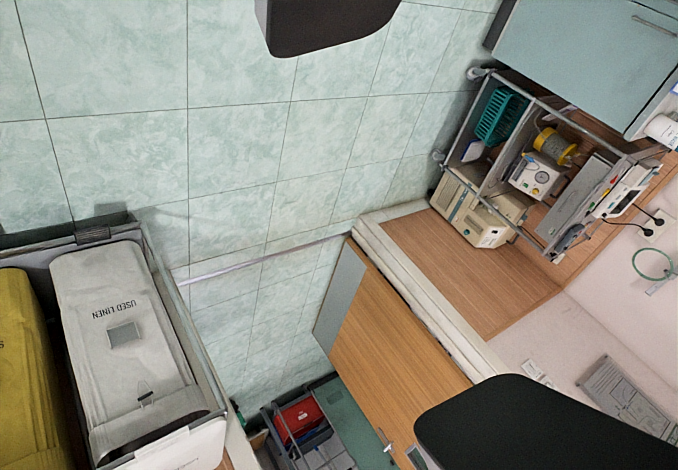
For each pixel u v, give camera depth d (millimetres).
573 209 1777
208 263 1923
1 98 1013
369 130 1941
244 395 3314
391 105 1908
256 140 1587
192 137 1413
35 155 1153
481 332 1988
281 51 64
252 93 1432
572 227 1874
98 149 1248
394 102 1906
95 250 1316
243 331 2569
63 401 1302
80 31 1016
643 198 1958
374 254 2344
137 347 1123
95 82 1116
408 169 2386
